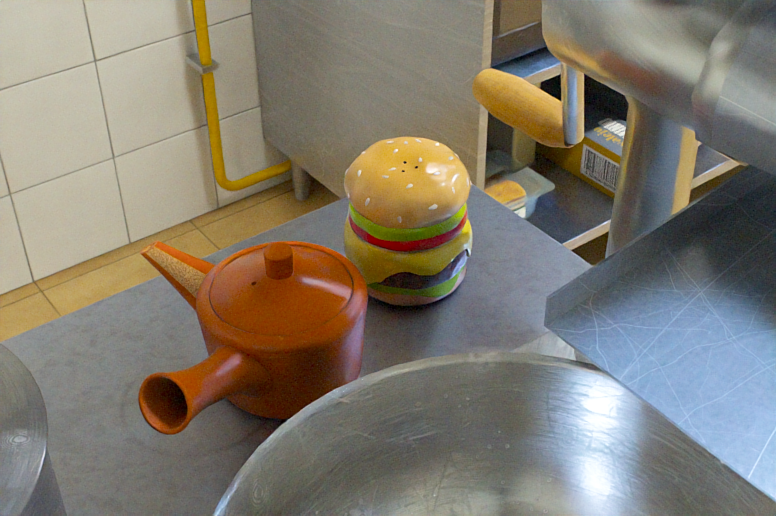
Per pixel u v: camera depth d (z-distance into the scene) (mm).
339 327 578
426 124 1739
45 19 1848
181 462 586
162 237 2205
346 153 1992
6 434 459
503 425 514
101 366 646
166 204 2195
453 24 1583
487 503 521
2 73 1848
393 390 495
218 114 2164
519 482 520
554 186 1943
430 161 655
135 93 2025
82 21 1891
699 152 2150
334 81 1929
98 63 1949
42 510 462
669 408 407
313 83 1995
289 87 2078
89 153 2028
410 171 649
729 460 386
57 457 590
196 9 1951
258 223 2240
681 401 409
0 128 1895
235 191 2288
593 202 2015
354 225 669
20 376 491
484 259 725
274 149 2297
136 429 605
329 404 479
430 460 516
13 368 495
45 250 2073
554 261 723
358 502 504
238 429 605
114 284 2085
